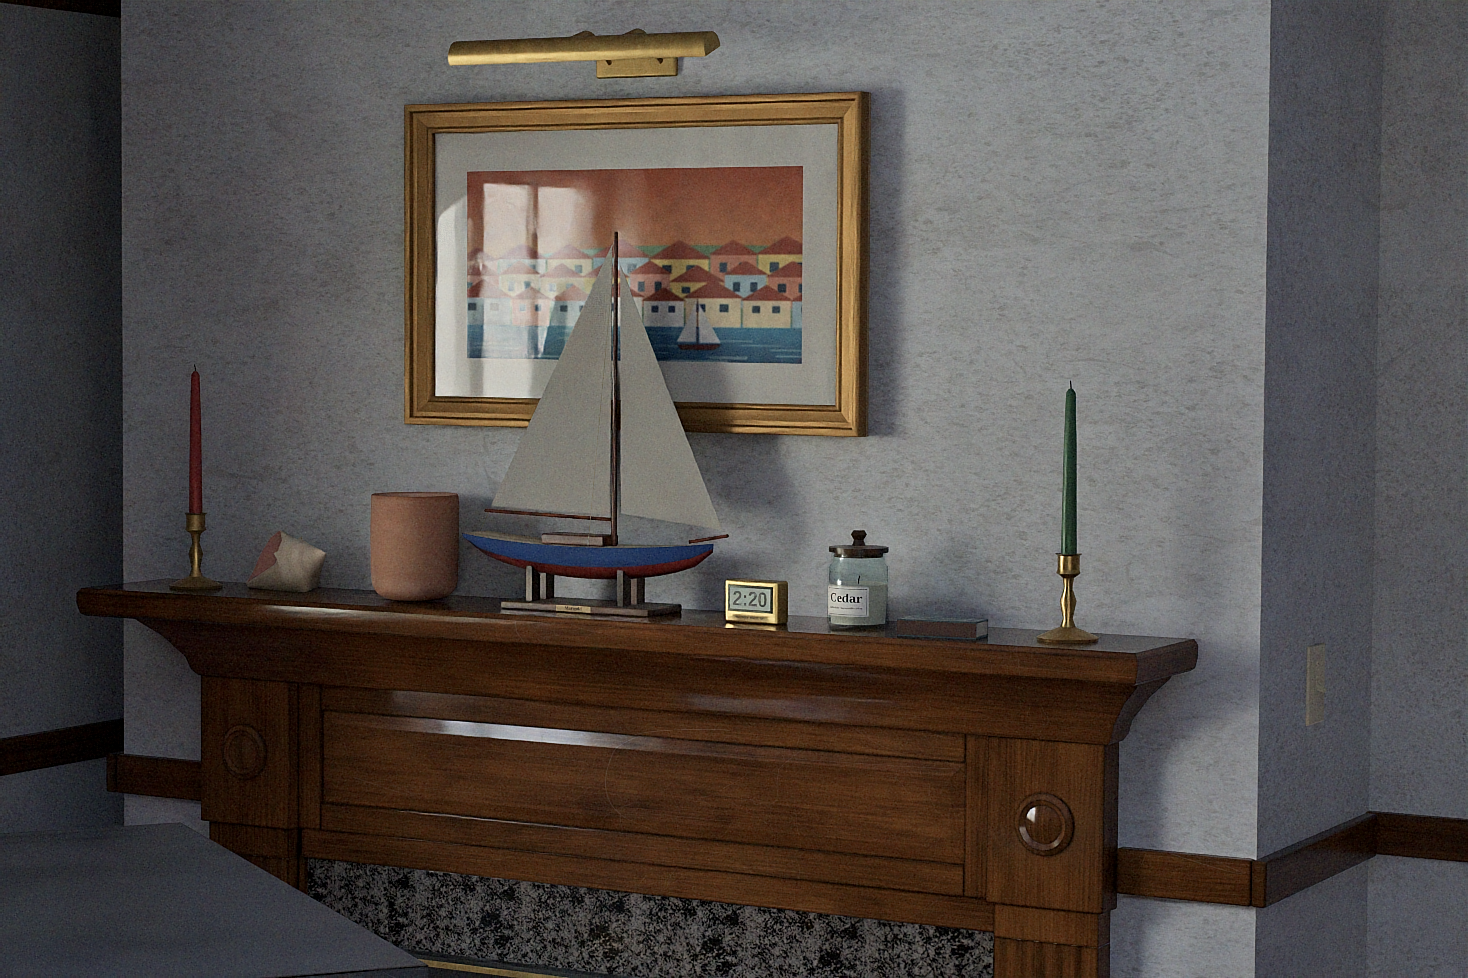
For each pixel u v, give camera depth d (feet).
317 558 16.767
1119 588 14.938
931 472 15.376
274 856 17.194
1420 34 15.797
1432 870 15.966
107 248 19.087
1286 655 14.942
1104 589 14.975
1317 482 15.244
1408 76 15.836
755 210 15.681
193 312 17.473
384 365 16.881
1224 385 14.643
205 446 17.476
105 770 19.234
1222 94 14.583
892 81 15.379
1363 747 15.995
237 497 17.388
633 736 16.151
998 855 15.101
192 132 17.418
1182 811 14.839
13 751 18.435
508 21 16.410
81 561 18.979
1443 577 15.869
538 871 16.485
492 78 16.473
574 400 15.938
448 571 16.268
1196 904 14.828
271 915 7.059
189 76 17.410
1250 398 14.586
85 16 18.846
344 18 16.900
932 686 15.057
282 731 17.090
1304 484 15.081
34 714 18.665
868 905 15.575
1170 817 14.869
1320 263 15.173
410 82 16.718
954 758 15.273
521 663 16.194
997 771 15.084
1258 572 14.607
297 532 17.205
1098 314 14.924
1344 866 15.566
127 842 8.000
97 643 19.130
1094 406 14.956
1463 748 15.861
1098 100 14.875
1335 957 15.721
